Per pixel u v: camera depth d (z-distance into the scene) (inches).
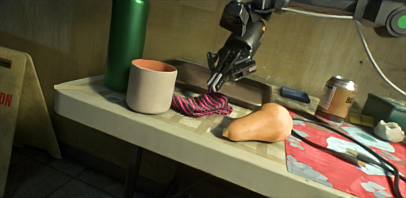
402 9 17.33
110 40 17.47
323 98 21.45
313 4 19.89
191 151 13.82
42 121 45.48
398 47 29.55
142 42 18.13
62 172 47.28
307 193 12.30
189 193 43.99
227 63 19.52
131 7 16.50
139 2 16.64
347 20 30.52
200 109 16.80
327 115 21.06
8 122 37.40
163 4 37.41
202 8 35.72
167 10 37.43
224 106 18.38
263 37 34.04
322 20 31.36
